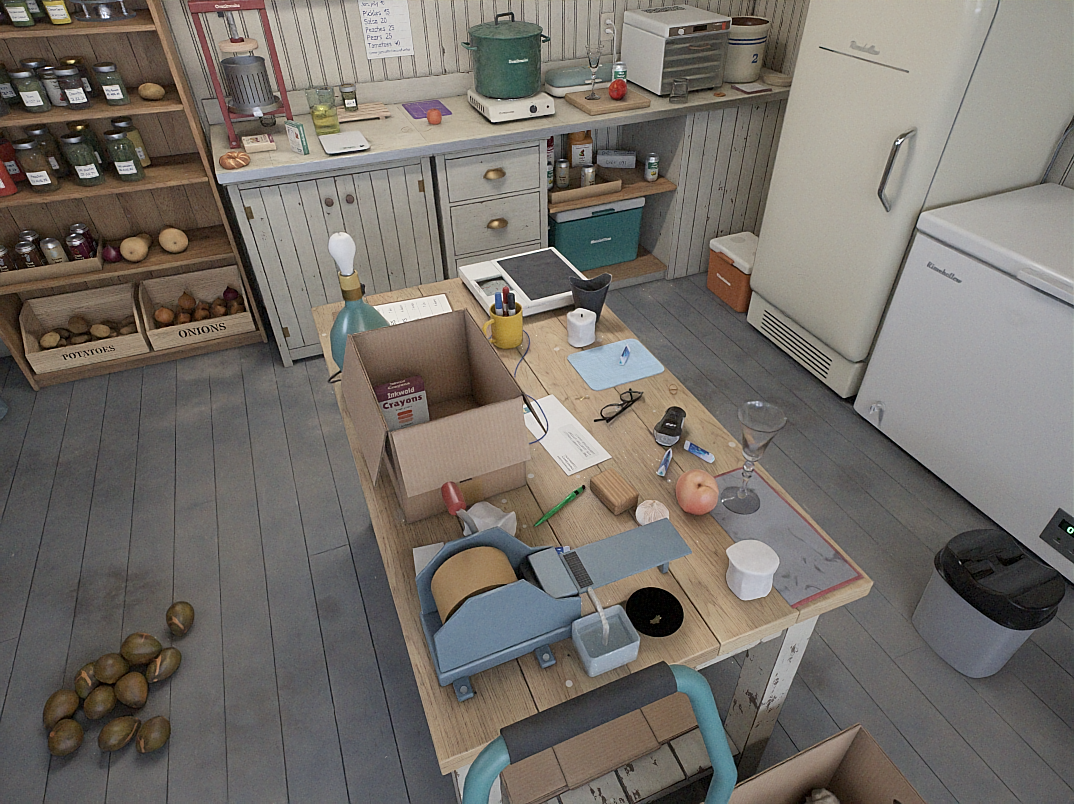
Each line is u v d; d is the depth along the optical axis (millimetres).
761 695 1366
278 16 2823
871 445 2614
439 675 985
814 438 2650
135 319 3026
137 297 3129
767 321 3108
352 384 1294
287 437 2706
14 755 1777
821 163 2514
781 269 2858
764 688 1348
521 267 1917
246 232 2672
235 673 1929
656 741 1529
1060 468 2019
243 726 1813
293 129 2587
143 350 3053
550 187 3288
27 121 2431
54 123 2730
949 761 1721
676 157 3276
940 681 1880
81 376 3027
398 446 1112
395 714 1826
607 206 3398
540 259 1953
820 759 1352
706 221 3521
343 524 2346
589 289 1768
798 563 1161
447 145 2737
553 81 3146
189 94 2762
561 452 1386
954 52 1984
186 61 2788
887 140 2235
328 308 1853
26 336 2921
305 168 2583
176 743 1784
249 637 2015
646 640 1055
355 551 2254
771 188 2805
